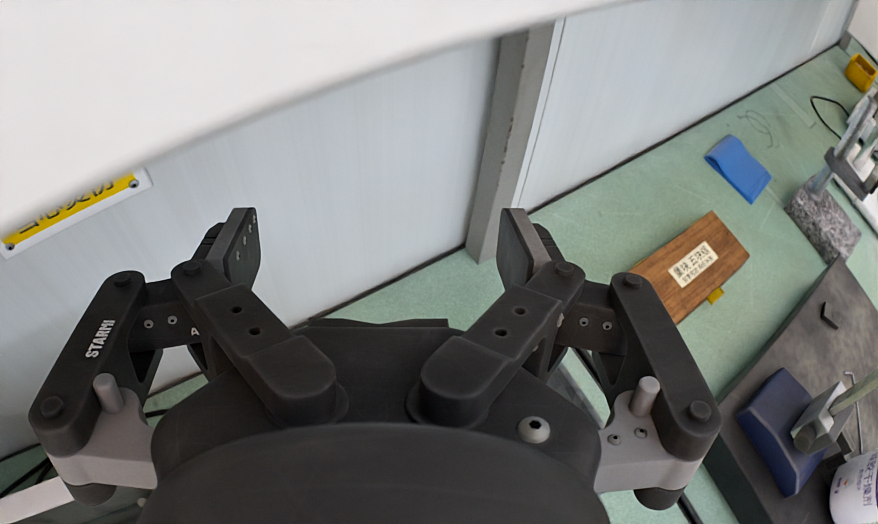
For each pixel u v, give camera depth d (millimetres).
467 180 568
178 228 414
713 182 702
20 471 507
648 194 692
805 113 805
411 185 525
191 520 50
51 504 309
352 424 58
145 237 402
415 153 490
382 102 420
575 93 541
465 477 51
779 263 611
